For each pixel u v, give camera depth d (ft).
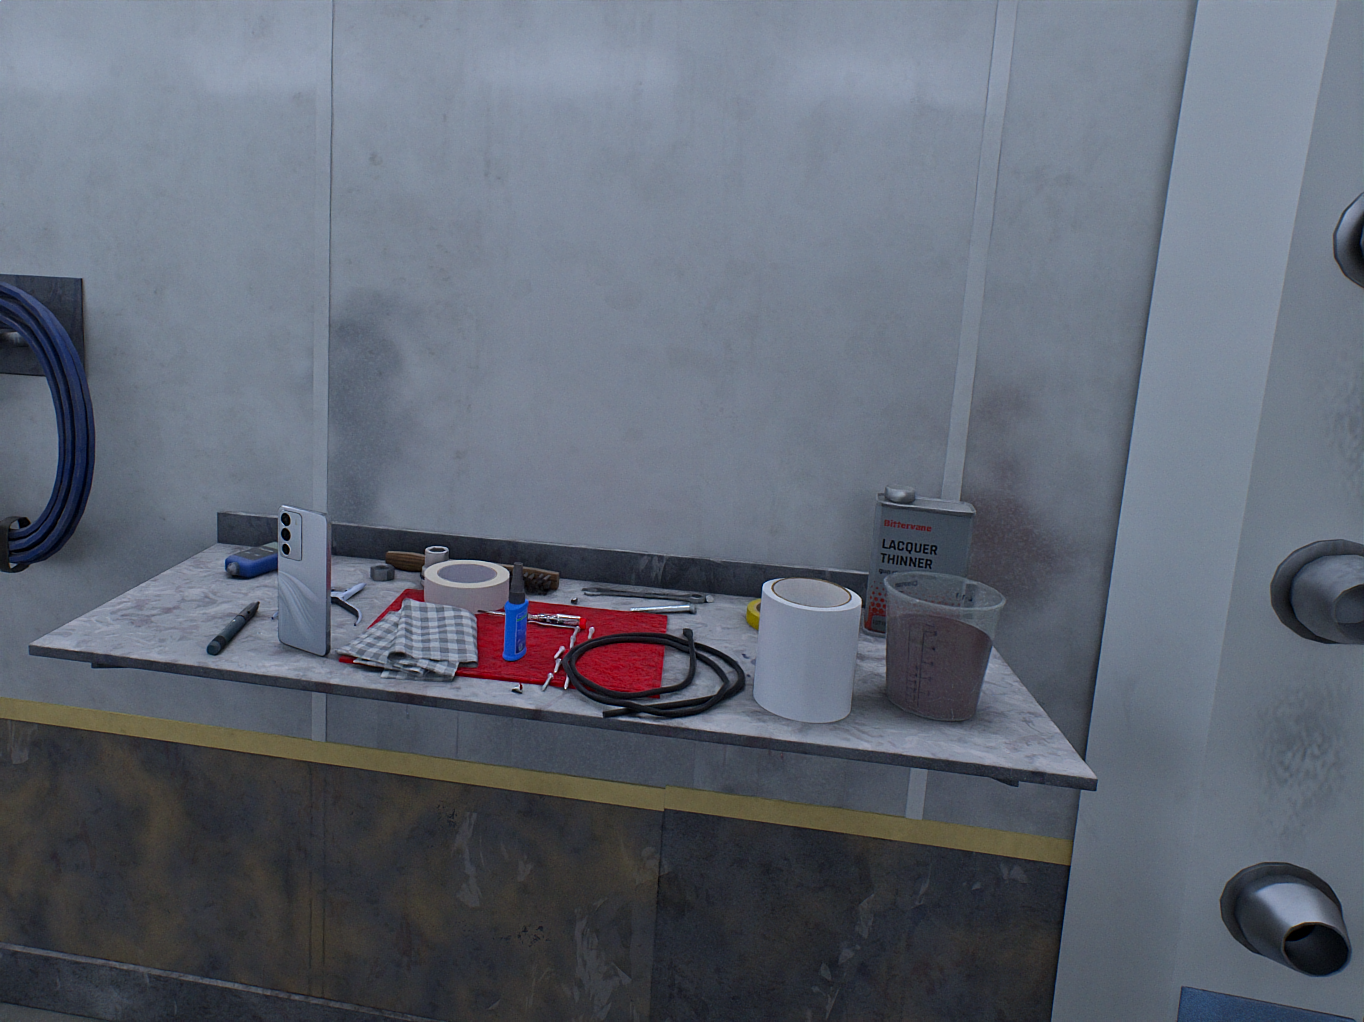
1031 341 3.958
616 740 4.545
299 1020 5.048
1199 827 3.651
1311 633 3.463
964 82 3.860
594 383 4.311
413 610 3.617
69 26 4.505
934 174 3.930
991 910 4.329
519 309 4.322
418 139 4.289
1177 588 3.706
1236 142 3.488
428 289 4.383
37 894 5.270
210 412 4.670
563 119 4.163
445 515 4.530
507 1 4.132
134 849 5.114
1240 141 3.474
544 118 4.177
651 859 4.589
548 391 4.354
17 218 4.701
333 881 4.923
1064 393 3.965
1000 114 3.843
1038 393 3.983
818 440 4.172
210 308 4.589
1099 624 4.076
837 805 4.399
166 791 5.024
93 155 4.580
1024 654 4.150
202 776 4.970
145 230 4.589
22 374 4.795
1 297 4.409
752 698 3.199
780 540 4.266
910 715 3.123
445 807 4.745
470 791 4.707
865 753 2.882
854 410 4.126
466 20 4.175
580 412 4.342
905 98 3.907
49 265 4.708
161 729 4.971
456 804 4.731
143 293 4.640
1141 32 3.725
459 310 4.372
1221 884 3.668
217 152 4.467
